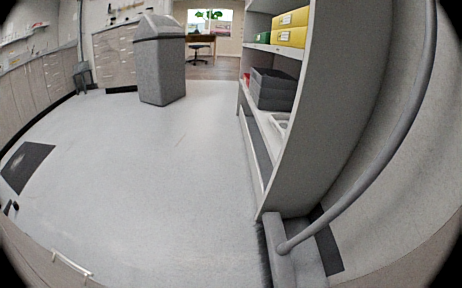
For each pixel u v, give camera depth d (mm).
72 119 1080
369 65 210
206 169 740
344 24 172
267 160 818
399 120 120
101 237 372
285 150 325
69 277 85
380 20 146
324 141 316
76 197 473
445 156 69
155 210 527
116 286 240
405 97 169
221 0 4459
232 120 1164
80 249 293
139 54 1103
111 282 245
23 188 332
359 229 266
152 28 921
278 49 339
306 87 245
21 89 599
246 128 890
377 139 261
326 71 226
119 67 1448
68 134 868
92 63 1723
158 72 1119
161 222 489
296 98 269
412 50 117
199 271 357
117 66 1437
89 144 803
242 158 822
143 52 1074
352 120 286
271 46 388
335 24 175
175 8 4512
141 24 934
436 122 93
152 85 1214
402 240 122
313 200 467
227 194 627
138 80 1265
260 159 822
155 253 384
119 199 534
